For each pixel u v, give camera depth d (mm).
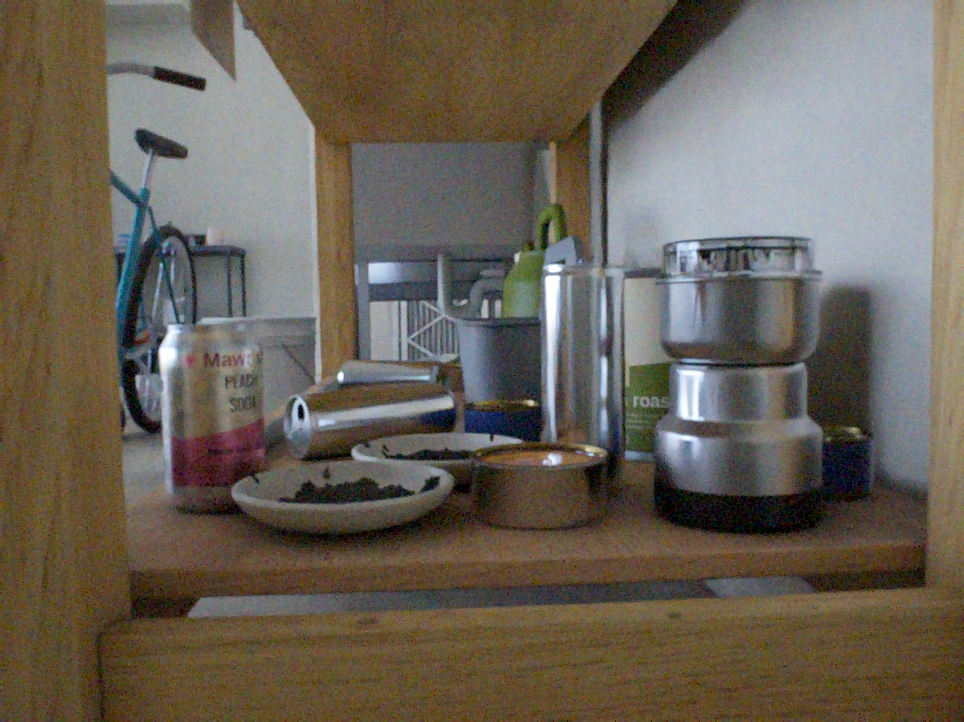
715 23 1055
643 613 393
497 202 1866
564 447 560
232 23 1191
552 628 385
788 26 842
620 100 1583
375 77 1203
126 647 374
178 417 529
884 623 395
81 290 367
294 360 2138
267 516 463
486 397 866
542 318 575
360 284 2338
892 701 398
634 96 1476
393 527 497
